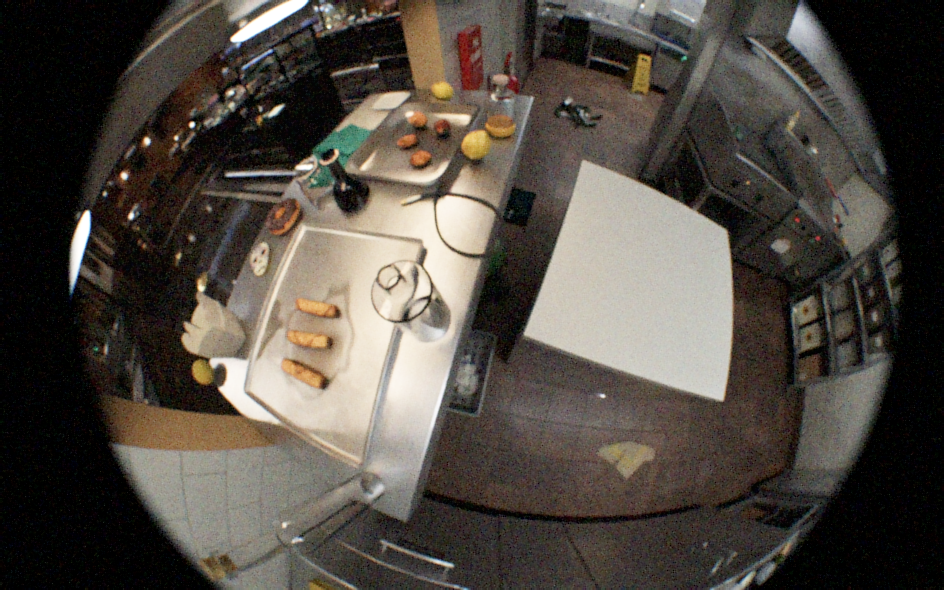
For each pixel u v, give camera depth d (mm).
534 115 2196
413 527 594
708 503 748
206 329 324
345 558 302
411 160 542
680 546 394
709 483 826
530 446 1105
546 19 2026
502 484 1017
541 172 1844
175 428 116
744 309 1320
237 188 2095
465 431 1149
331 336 391
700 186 1572
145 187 1948
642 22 2088
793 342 1119
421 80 709
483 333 1198
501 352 1321
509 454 1090
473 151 508
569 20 2558
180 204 2300
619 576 329
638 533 606
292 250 466
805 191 723
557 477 1018
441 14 492
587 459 1049
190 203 2214
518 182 1801
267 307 408
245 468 211
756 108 778
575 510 916
